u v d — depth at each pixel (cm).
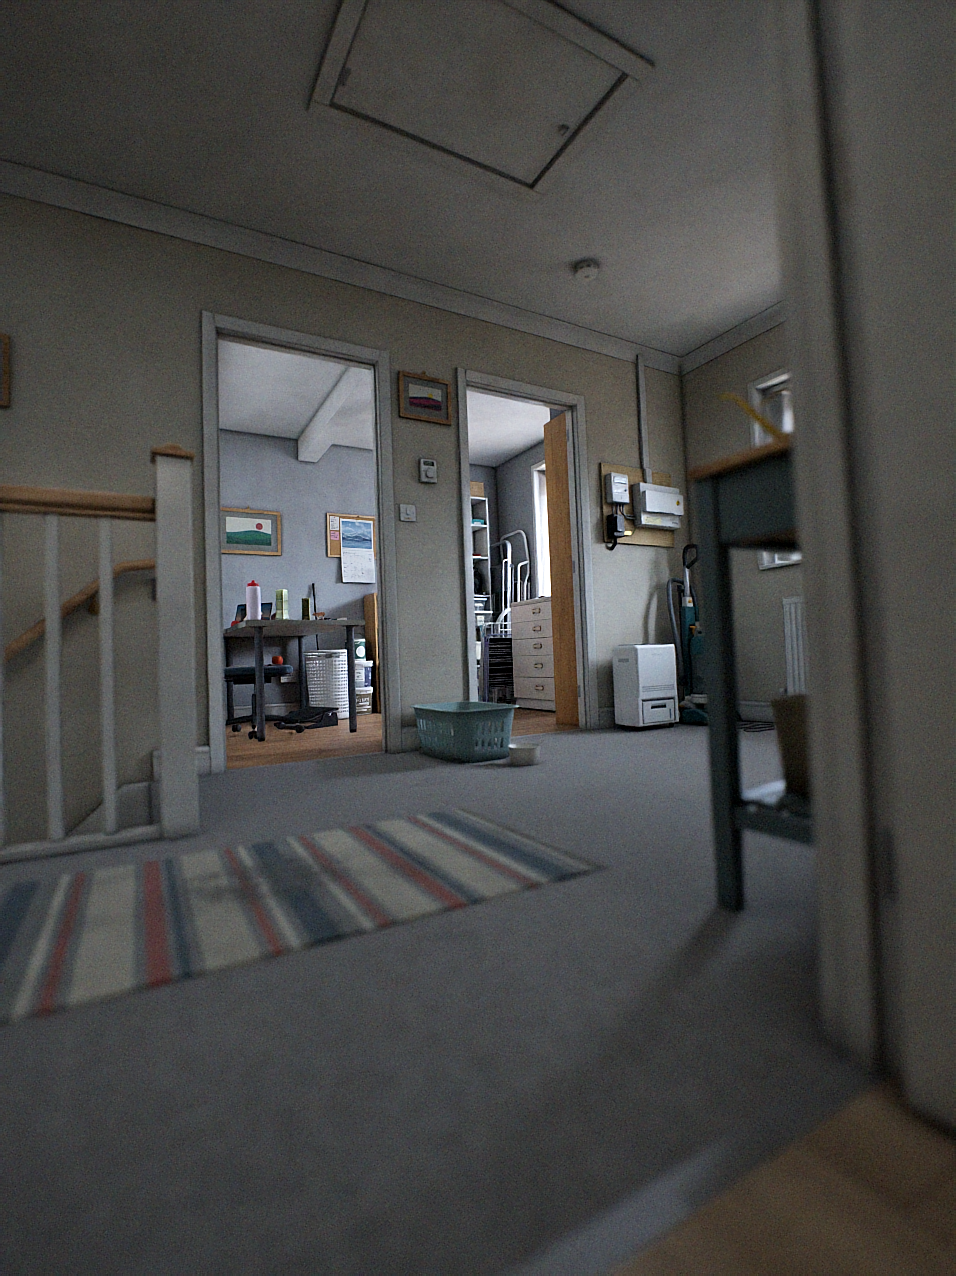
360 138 223.8
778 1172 51.9
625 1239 46.3
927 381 55.6
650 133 225.9
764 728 336.3
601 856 136.6
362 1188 52.1
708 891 114.3
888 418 58.7
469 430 524.6
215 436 264.8
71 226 241.7
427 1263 45.2
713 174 246.8
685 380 412.1
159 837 161.8
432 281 313.2
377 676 524.6
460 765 258.3
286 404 456.9
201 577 260.2
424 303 319.3
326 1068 68.2
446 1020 76.7
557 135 225.6
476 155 233.7
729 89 208.1
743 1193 50.0
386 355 306.0
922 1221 46.5
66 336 239.3
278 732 405.8
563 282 318.0
